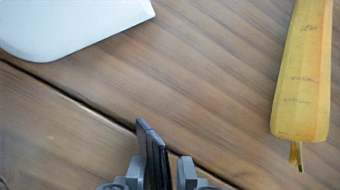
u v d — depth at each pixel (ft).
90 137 0.723
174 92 0.752
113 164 0.739
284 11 0.787
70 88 0.706
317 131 0.715
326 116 0.730
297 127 0.710
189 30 0.745
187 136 0.768
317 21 0.722
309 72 0.716
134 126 0.743
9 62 0.689
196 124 0.769
